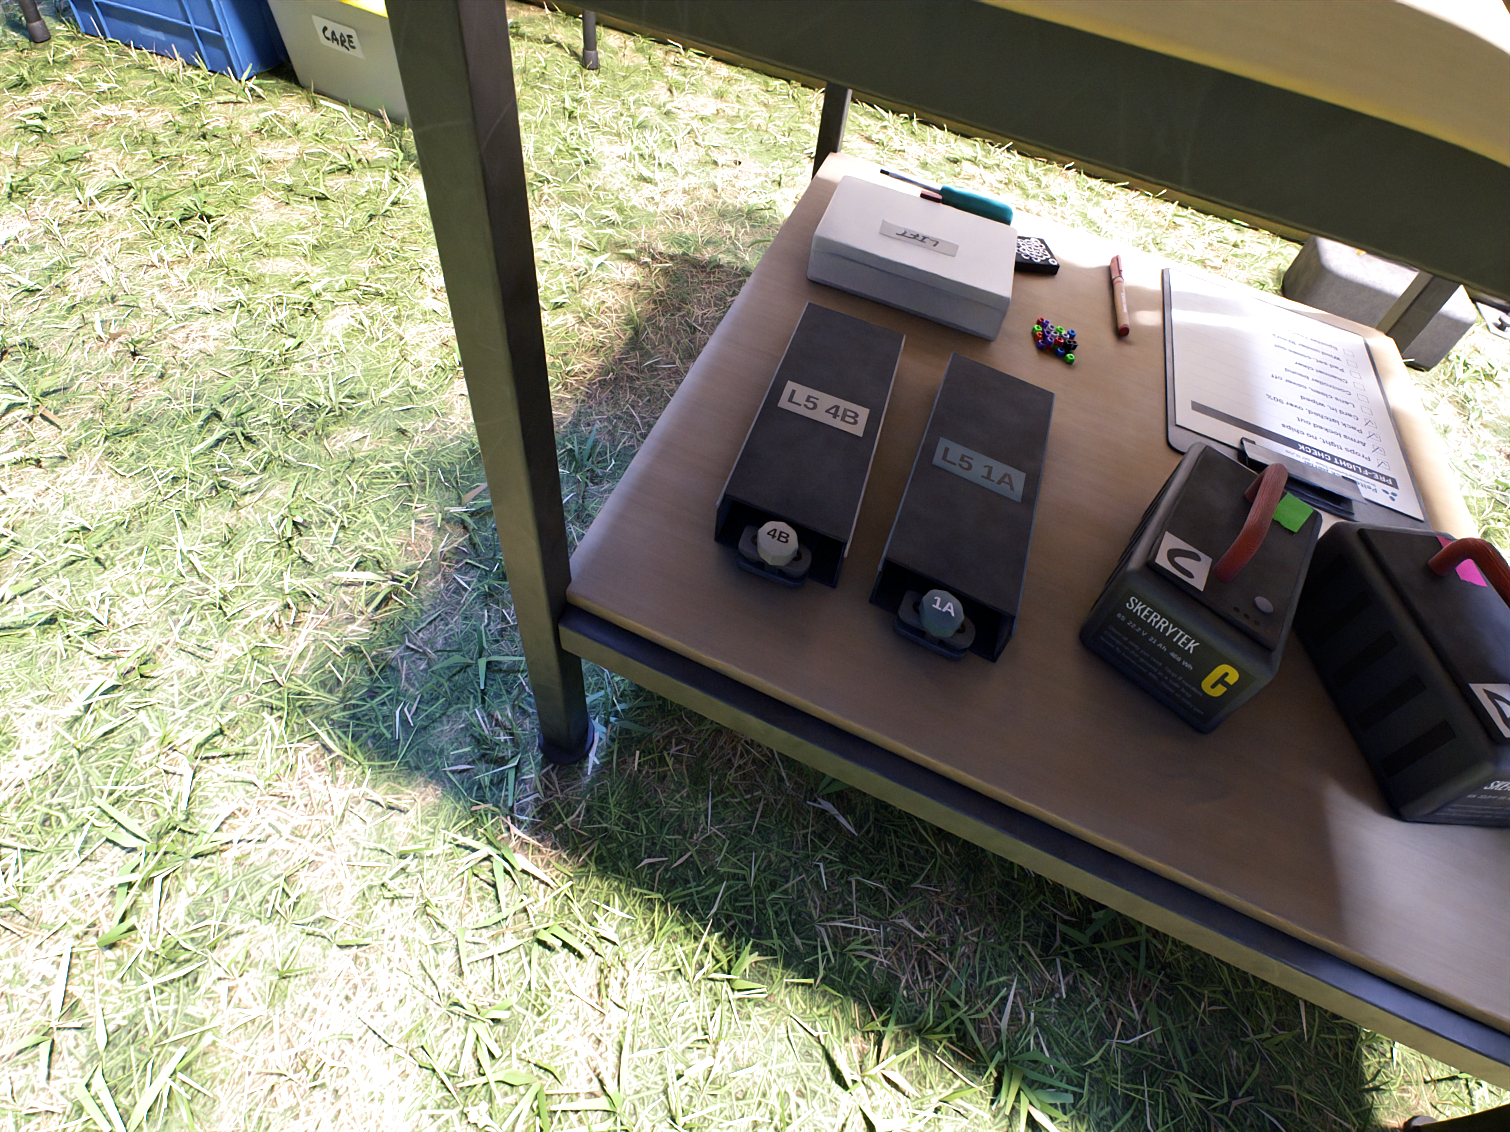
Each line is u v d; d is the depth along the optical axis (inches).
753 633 16.92
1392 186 6.09
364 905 18.76
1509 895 15.21
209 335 31.26
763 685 16.29
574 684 19.71
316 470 27.39
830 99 32.16
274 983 17.05
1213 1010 19.71
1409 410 26.36
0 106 41.30
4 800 19.15
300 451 27.87
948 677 16.84
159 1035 16.59
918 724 16.01
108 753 20.24
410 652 23.30
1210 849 15.05
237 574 23.64
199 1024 16.82
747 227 42.45
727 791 21.83
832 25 6.97
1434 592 16.45
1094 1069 18.52
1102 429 23.30
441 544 25.45
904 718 16.06
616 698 23.22
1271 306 29.49
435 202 10.06
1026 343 25.80
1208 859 14.91
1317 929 14.30
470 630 24.05
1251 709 17.34
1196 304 28.79
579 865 20.03
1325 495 22.42
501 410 12.45
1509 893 15.24
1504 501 35.57
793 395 20.44
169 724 20.16
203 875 18.70
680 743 22.57
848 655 16.88
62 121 40.82
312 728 21.40
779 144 50.04
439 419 29.82
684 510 18.97
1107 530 20.48
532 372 12.41
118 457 26.62
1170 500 17.53
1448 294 27.82
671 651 16.93
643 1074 17.32
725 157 47.77
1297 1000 20.13
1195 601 15.57
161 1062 16.30
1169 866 14.74
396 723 21.72
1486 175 5.78
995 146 53.32
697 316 36.38
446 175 9.69
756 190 45.43
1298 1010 19.97
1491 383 42.58
